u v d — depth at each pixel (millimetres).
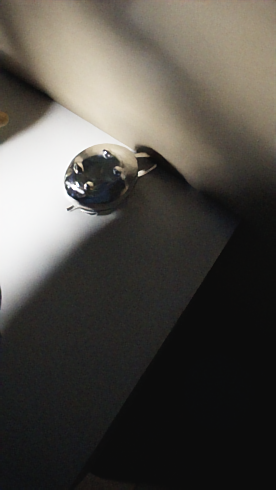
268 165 681
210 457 1521
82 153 806
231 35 525
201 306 1489
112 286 825
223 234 848
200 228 851
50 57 795
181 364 1366
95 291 823
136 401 1568
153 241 845
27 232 851
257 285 1074
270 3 464
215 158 748
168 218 856
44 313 813
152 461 1519
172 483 1502
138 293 821
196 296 1304
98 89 787
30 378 785
